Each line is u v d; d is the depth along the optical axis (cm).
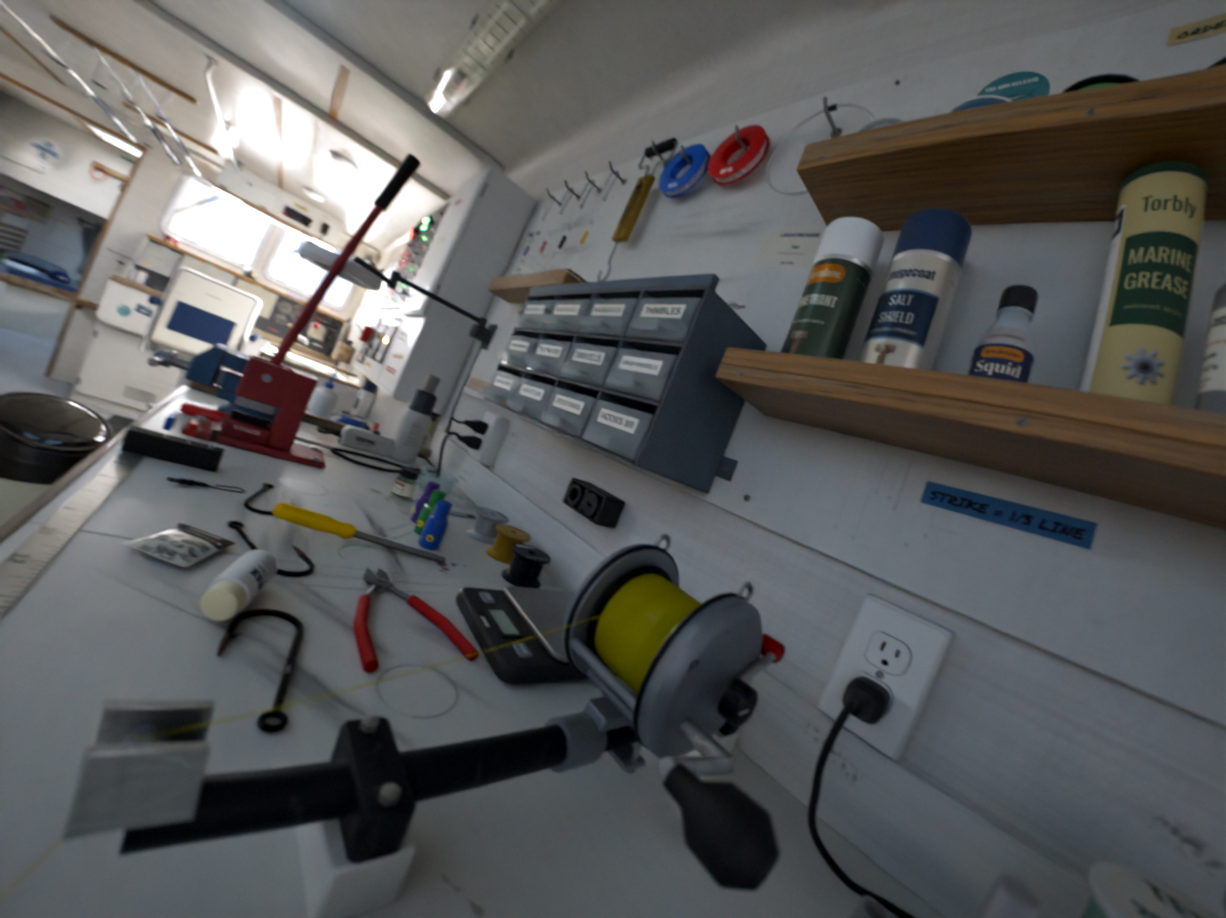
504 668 37.1
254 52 129.3
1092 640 26.7
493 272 129.6
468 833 22.2
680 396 46.1
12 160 269.2
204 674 24.0
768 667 43.5
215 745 20.1
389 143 168.0
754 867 13.1
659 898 22.4
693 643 23.9
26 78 205.3
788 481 47.3
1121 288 25.9
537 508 78.2
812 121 61.2
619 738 28.5
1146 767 22.9
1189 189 23.8
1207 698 21.4
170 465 48.0
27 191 320.8
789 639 43.0
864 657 35.0
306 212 299.0
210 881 14.2
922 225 36.7
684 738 23.9
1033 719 28.3
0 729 15.0
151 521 35.8
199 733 13.7
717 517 53.6
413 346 119.7
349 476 76.3
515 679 37.3
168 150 224.7
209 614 28.0
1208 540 23.6
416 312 123.7
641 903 21.7
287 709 24.8
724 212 68.5
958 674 32.6
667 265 74.5
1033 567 30.6
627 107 104.4
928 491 37.5
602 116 111.4
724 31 75.4
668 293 50.4
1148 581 25.4
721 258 65.7
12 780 13.8
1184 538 24.6
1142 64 32.6
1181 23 30.9
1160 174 24.9
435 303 120.7
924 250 35.9
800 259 55.2
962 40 48.4
